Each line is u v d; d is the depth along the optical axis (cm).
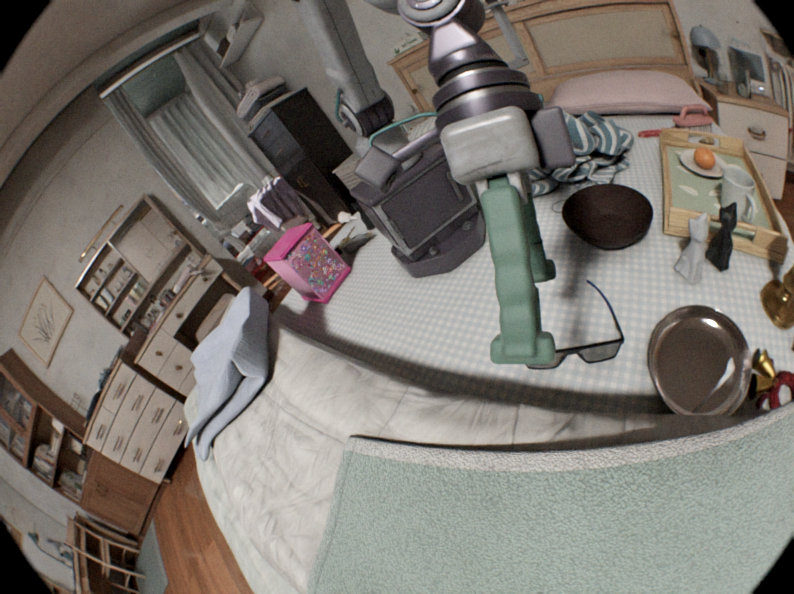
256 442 34.4
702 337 22.2
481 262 55.3
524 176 17.4
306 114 196.7
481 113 12.1
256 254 321.1
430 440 23.3
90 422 96.5
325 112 208.2
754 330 16.0
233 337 57.7
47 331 90.6
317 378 36.1
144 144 152.4
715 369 18.8
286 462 29.9
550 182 57.3
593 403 27.9
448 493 18.2
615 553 8.7
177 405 154.4
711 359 19.8
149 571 79.7
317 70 171.2
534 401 32.7
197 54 156.4
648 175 44.0
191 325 197.5
